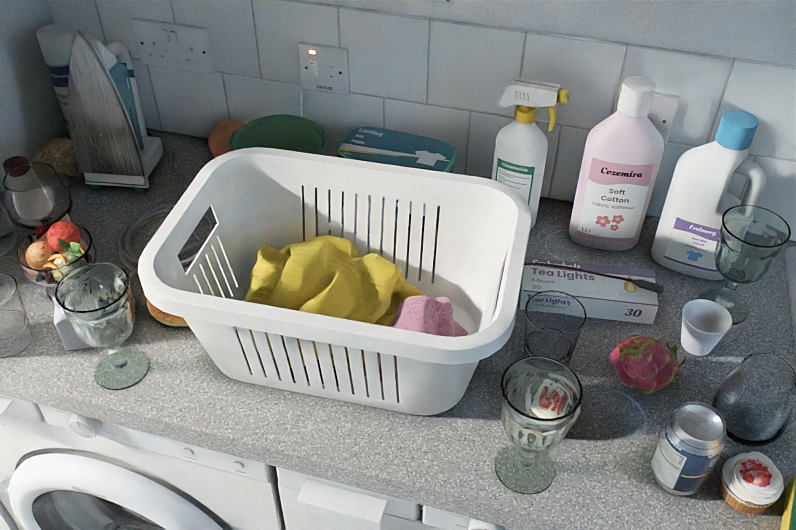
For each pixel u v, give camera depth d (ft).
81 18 4.583
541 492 3.098
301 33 4.234
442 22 3.962
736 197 4.144
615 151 3.742
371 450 3.239
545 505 3.057
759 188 3.643
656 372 3.256
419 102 4.310
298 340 3.394
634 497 3.084
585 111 4.063
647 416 3.370
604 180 3.860
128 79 4.281
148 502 4.023
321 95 4.463
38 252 3.737
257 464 3.668
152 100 4.843
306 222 3.809
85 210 4.394
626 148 3.723
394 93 4.317
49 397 3.492
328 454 3.224
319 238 3.661
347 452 3.231
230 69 4.523
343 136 4.610
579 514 3.029
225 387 3.477
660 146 3.738
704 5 3.578
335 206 3.724
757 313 3.824
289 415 3.367
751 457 3.033
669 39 3.725
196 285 3.453
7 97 4.437
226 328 3.135
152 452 3.914
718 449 2.862
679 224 3.848
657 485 3.123
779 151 3.907
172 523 4.058
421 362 2.994
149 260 3.119
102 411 3.440
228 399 3.429
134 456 3.997
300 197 3.742
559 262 3.906
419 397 3.222
